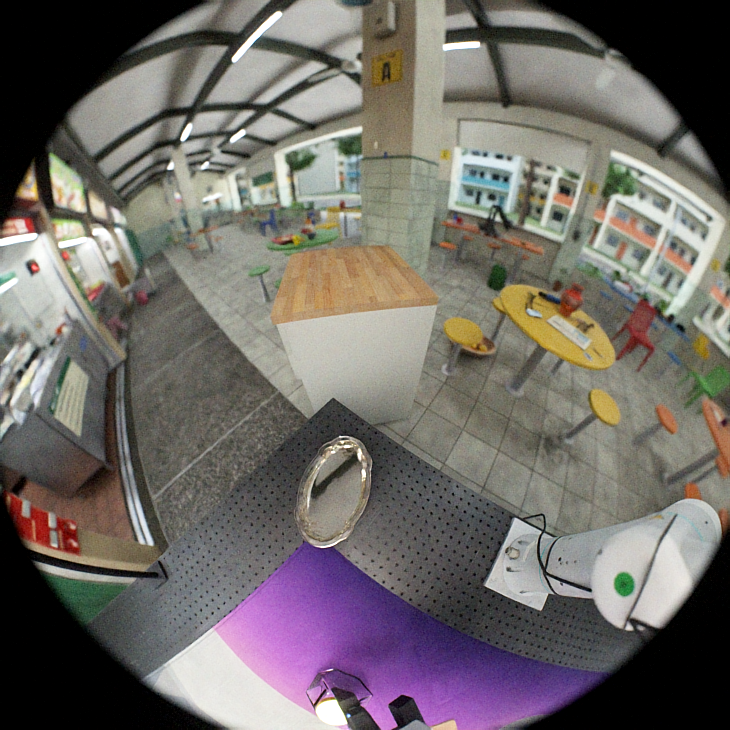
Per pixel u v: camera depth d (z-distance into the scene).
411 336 0.917
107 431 1.122
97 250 1.868
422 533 0.411
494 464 1.181
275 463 0.530
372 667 0.183
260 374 1.720
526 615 0.224
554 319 1.049
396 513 0.449
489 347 1.881
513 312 1.084
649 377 1.628
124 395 1.439
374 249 1.230
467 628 0.235
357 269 0.984
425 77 0.605
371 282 0.876
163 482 0.971
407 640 0.230
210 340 2.061
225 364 1.798
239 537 0.381
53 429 0.445
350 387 1.077
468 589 0.303
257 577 0.314
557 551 0.221
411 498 0.474
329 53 1.427
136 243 6.770
